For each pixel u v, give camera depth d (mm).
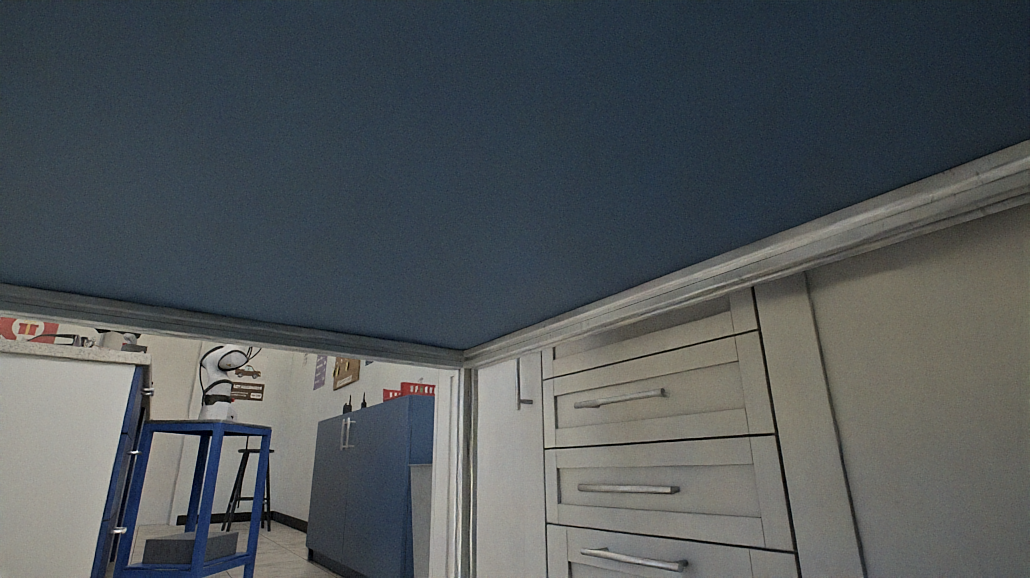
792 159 348
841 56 259
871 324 587
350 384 4048
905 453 539
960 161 351
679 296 535
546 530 982
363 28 239
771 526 633
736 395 712
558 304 652
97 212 403
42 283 553
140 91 275
